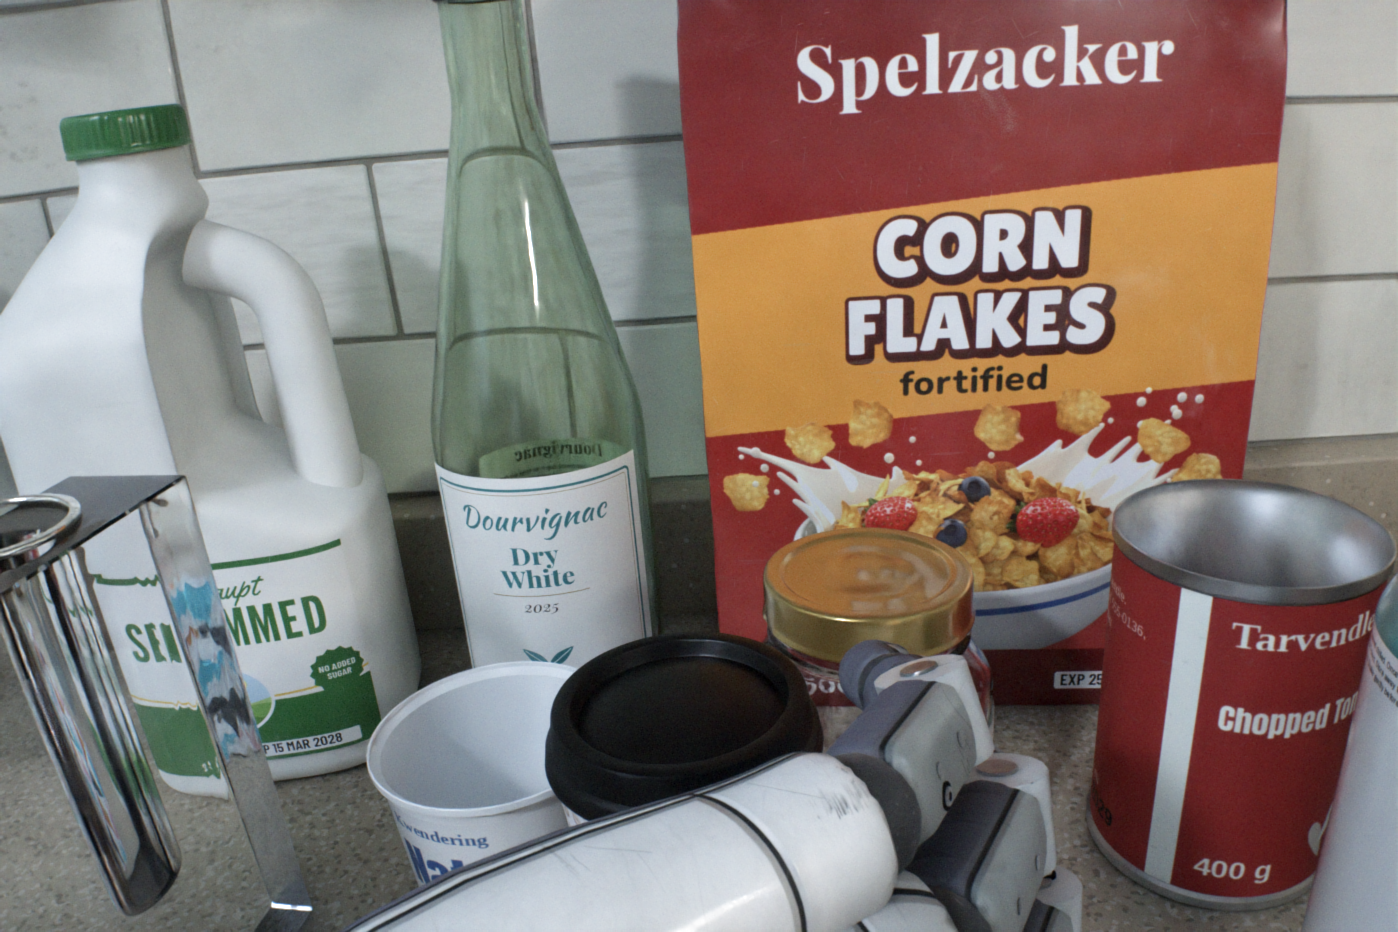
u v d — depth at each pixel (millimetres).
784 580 291
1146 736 298
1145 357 348
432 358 468
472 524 367
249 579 356
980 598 388
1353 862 205
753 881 102
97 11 412
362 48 418
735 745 220
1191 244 332
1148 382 351
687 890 99
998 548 379
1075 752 377
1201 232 331
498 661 388
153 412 330
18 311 324
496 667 330
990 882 127
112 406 328
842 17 315
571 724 228
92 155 322
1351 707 280
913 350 353
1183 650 280
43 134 431
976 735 145
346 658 377
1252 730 277
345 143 433
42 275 325
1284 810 286
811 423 366
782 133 329
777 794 110
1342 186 434
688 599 491
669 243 447
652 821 106
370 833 362
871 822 110
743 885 101
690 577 486
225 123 430
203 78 423
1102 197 329
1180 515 329
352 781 390
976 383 355
